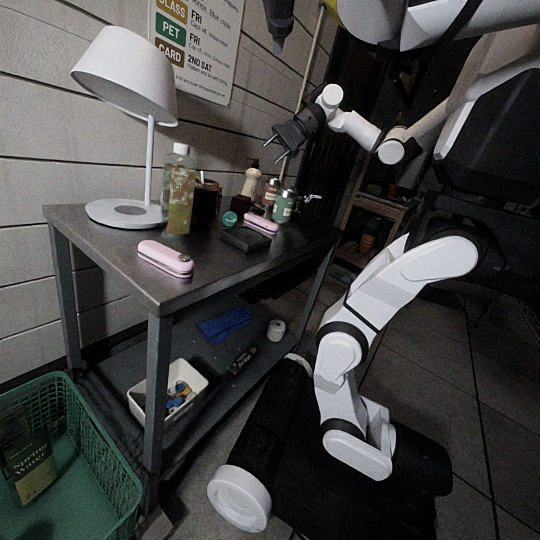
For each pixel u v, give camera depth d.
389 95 2.251
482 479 1.089
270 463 0.762
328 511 0.722
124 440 0.707
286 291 2.074
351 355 0.649
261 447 0.754
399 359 1.658
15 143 0.527
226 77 0.852
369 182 2.626
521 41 0.360
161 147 0.780
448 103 0.553
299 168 1.506
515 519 0.983
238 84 0.909
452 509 0.960
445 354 1.833
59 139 0.579
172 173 0.515
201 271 0.496
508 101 0.390
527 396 1.645
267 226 0.779
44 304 0.699
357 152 2.146
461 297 2.896
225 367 0.979
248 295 1.688
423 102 3.430
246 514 0.754
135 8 0.591
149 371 0.467
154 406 0.495
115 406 0.779
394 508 0.768
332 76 1.398
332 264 2.821
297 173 1.517
